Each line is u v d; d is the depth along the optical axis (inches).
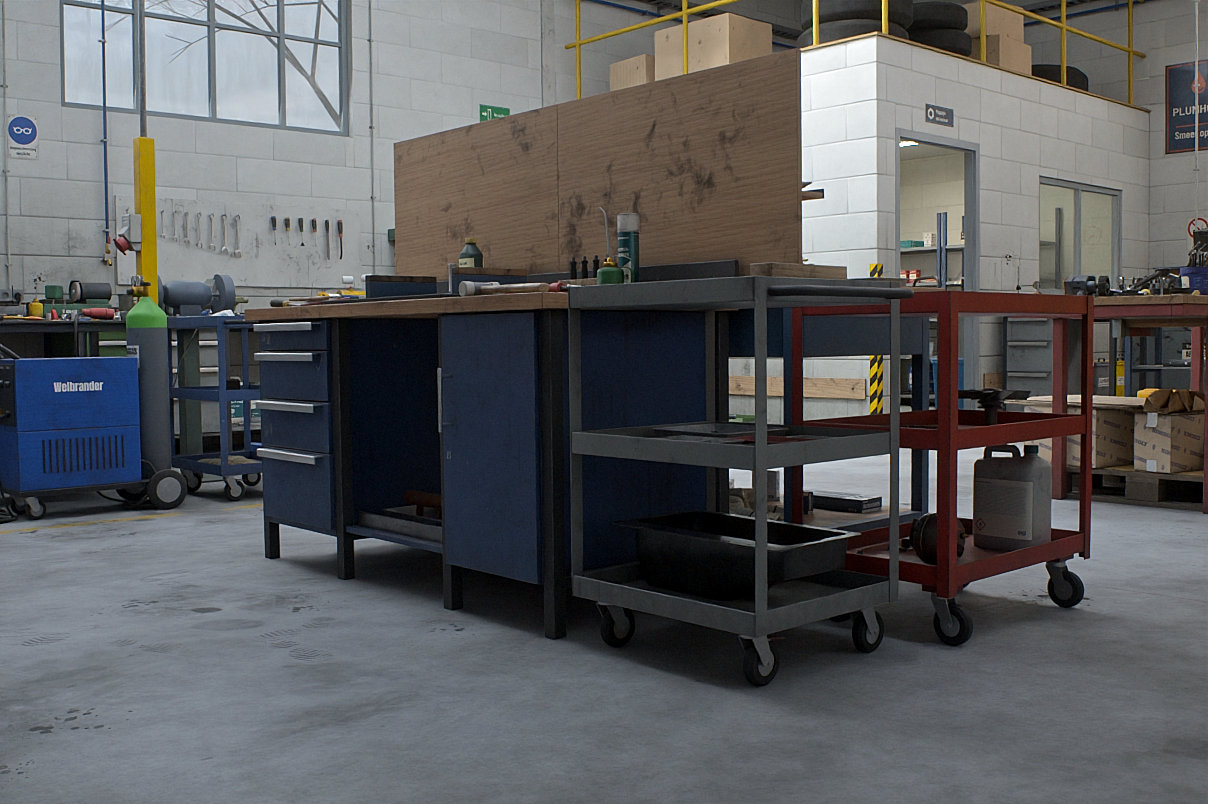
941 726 89.24
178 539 177.93
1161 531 174.69
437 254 175.58
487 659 109.89
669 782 78.85
